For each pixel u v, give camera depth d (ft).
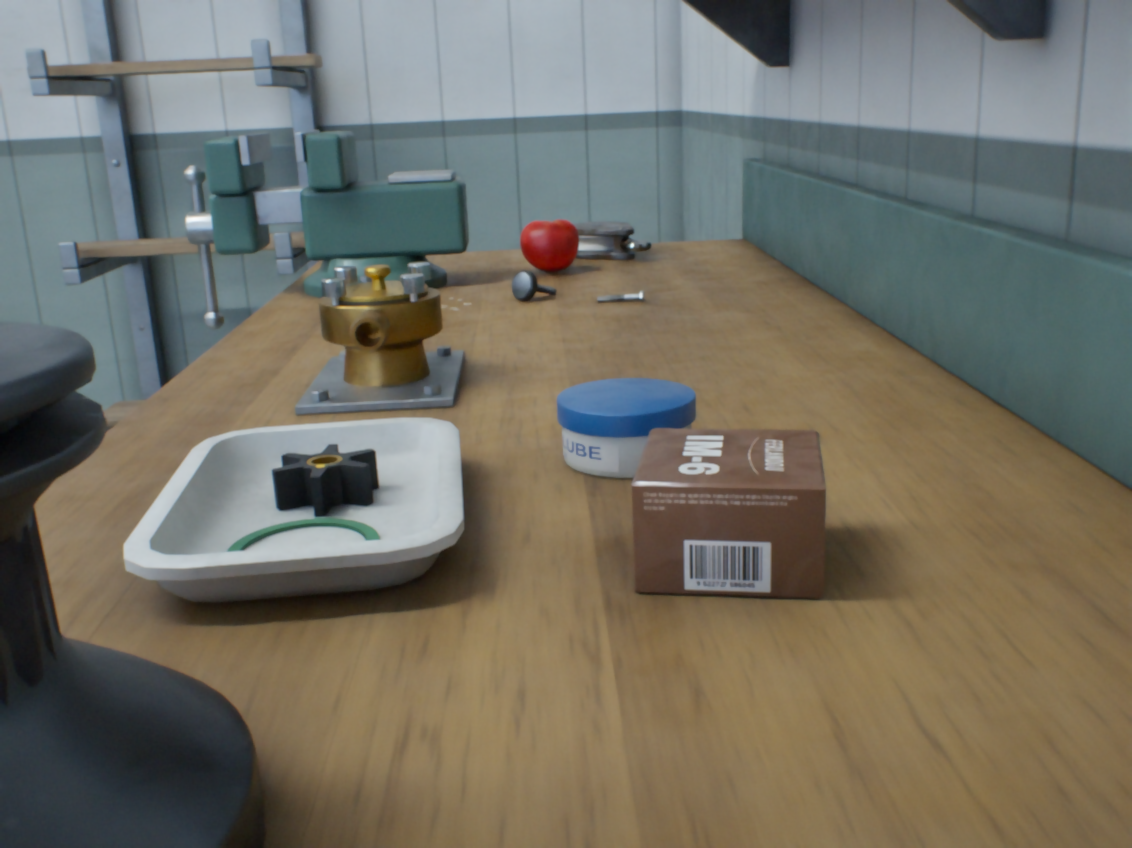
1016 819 0.959
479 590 1.452
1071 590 1.379
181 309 7.159
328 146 3.587
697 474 1.397
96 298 7.119
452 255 4.574
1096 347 1.770
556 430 2.128
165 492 1.627
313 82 6.802
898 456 1.897
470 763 1.075
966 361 2.309
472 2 6.709
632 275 3.881
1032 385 2.006
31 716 0.837
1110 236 1.868
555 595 1.427
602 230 4.246
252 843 0.920
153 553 1.404
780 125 4.245
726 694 1.177
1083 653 1.228
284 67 6.081
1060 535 1.544
